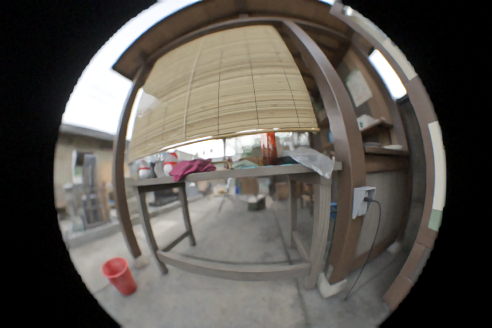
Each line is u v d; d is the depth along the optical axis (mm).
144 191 589
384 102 377
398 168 323
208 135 448
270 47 406
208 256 912
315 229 461
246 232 1432
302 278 555
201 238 1269
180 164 510
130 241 520
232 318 296
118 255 483
